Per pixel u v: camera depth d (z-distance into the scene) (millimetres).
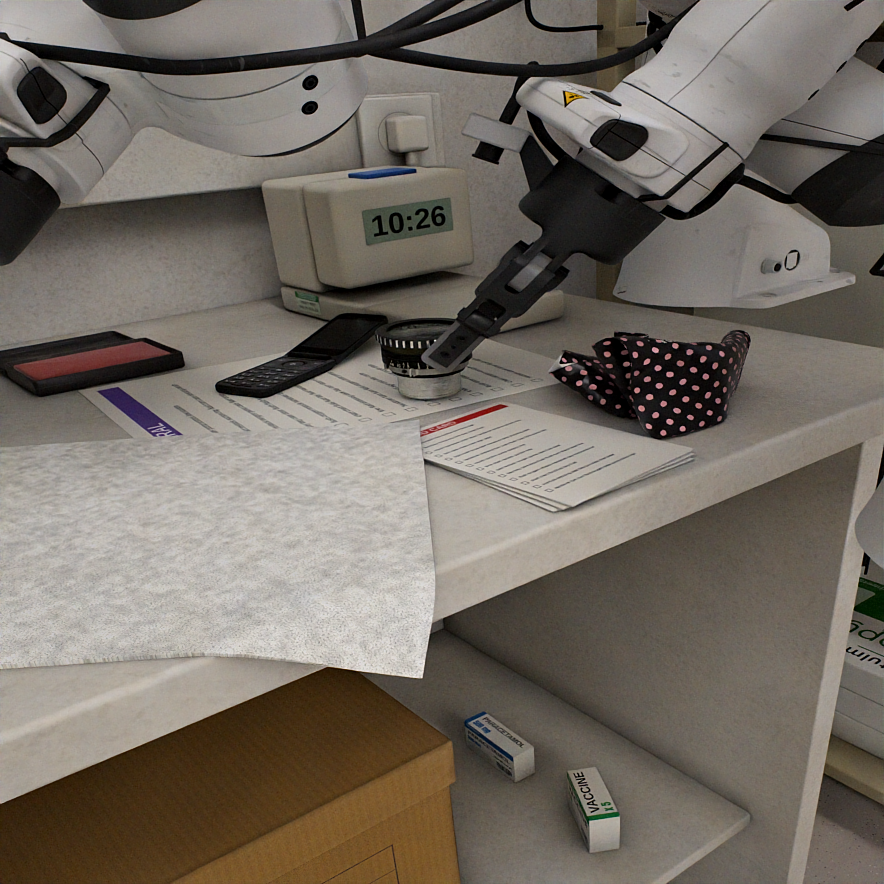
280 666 373
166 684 343
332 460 526
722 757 971
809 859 1195
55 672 346
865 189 552
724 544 850
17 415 639
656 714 1029
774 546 806
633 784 1019
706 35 493
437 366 590
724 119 505
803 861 972
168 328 862
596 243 547
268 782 736
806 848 962
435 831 814
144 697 340
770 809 945
